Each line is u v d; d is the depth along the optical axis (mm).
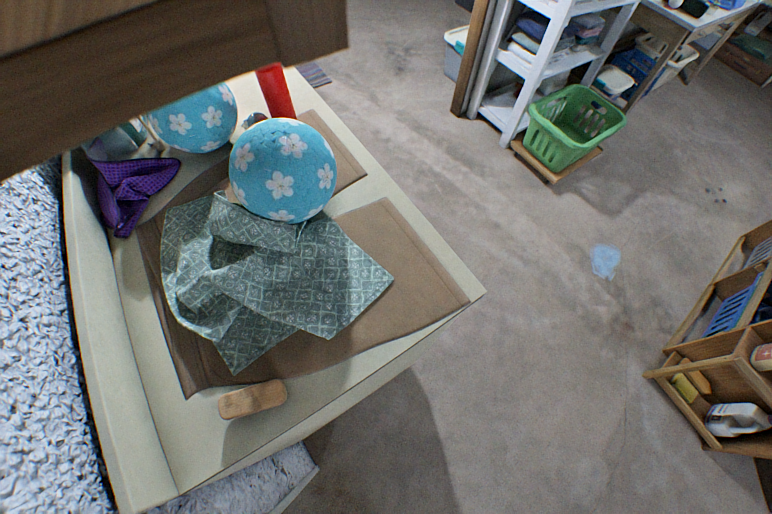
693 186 1902
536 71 1485
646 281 1531
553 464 1120
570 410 1222
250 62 120
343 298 496
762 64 2664
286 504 681
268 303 471
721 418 1050
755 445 937
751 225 1762
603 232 1675
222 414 381
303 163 437
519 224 1678
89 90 92
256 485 633
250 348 451
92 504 269
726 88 2656
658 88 2495
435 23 2791
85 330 371
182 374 429
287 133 434
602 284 1516
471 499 1061
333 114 724
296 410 419
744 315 1026
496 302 1454
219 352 445
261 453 515
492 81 2008
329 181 484
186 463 376
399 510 1039
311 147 448
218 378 432
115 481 290
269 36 117
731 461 1095
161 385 423
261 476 684
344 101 2140
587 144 1498
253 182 427
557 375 1294
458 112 2054
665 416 1201
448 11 2944
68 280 430
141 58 95
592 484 1079
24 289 340
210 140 580
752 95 2650
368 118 2057
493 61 1716
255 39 114
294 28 120
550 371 1302
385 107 2120
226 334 459
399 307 497
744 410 989
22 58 74
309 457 1088
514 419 1205
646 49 2242
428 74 2344
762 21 2867
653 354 1340
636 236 1672
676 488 1055
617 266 1571
